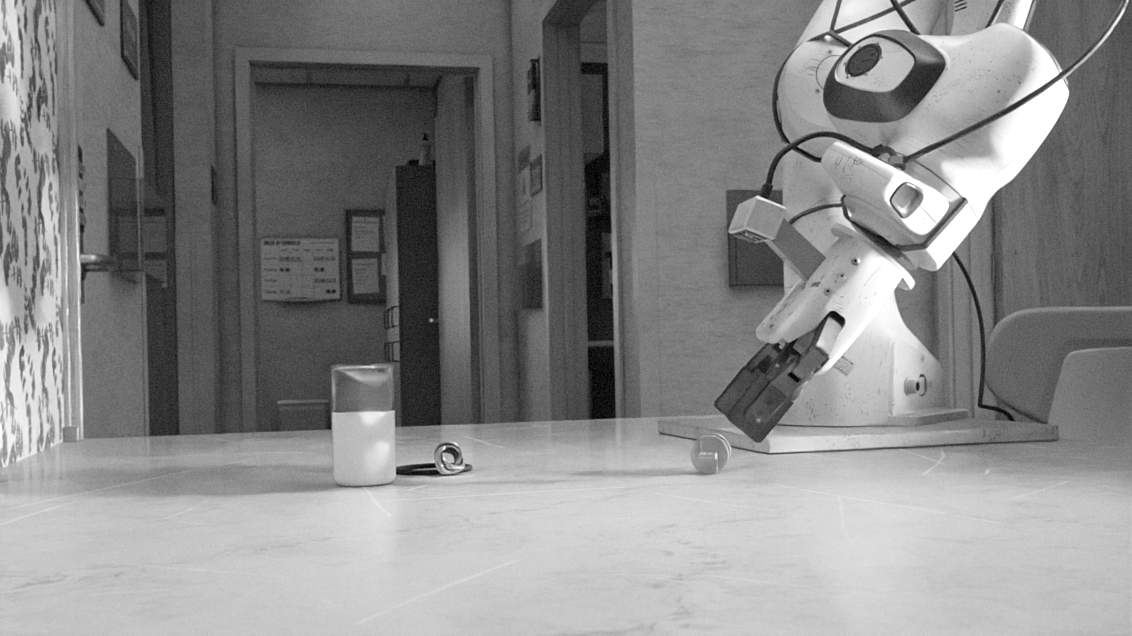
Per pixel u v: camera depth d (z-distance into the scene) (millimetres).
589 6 4045
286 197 7558
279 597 471
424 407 6096
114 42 2242
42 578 524
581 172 4267
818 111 1114
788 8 3208
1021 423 1154
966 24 1032
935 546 555
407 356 6079
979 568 499
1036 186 3190
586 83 4524
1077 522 618
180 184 4315
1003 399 2520
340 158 7633
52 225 1377
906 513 664
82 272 1712
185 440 1388
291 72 7248
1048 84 830
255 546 600
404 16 4843
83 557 578
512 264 4934
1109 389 2466
